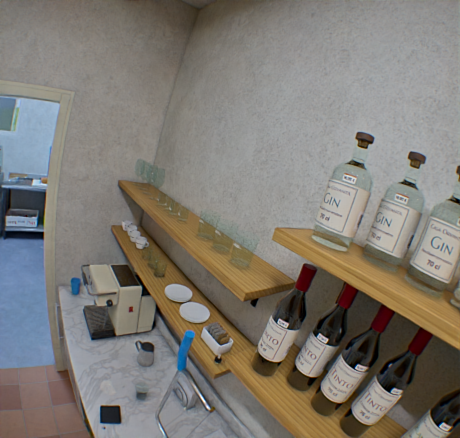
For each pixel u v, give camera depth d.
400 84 0.473
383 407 0.354
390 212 0.385
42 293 2.389
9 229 3.021
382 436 0.386
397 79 0.477
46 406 1.256
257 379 0.532
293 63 0.729
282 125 0.771
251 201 0.873
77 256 1.445
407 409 0.417
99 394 0.844
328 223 0.429
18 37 0.744
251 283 0.627
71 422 1.239
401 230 0.373
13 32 0.711
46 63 0.913
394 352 0.477
